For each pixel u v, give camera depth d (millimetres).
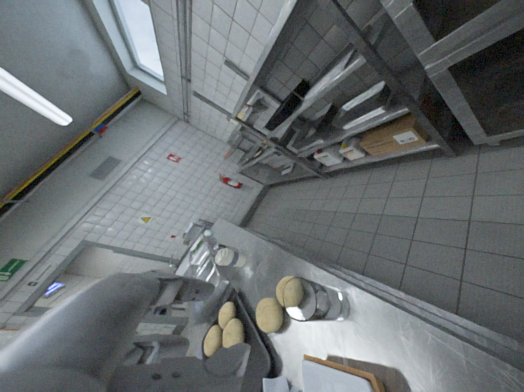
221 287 659
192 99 2093
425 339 206
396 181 1231
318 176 2154
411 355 207
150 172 2483
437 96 1131
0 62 1164
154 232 2463
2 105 1320
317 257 1159
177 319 2561
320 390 236
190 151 2752
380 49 990
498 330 577
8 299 1825
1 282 1809
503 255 662
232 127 2423
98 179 2209
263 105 1758
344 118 1067
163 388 58
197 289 150
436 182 1014
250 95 1326
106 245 2208
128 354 105
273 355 348
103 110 2204
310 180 2255
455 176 955
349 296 302
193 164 2761
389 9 514
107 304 67
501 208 742
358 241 1180
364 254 1092
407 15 514
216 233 1377
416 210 1008
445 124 1008
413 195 1075
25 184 1757
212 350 470
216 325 536
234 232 1030
